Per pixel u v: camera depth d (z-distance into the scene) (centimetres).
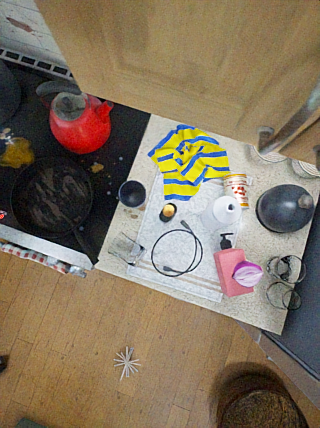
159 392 156.6
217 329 160.9
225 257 69.1
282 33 18.0
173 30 20.6
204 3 17.6
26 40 80.0
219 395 155.6
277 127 28.2
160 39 22.0
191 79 26.5
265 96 24.2
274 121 27.4
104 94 34.2
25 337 162.7
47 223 78.7
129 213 79.7
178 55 23.0
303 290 74.9
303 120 19.5
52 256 77.9
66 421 155.5
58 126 72.1
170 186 79.7
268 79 22.0
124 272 77.3
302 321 70.4
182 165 80.5
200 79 25.9
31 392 158.2
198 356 158.9
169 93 29.0
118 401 156.4
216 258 72.6
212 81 25.5
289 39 17.9
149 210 79.2
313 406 153.7
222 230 77.9
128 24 22.1
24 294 166.4
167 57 23.9
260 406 154.2
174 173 78.7
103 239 78.3
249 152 81.6
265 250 77.3
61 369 159.6
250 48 20.3
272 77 21.7
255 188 79.9
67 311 164.4
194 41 20.9
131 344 160.8
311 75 20.1
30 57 84.0
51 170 81.0
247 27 18.5
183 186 78.9
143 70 27.5
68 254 77.8
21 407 157.1
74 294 165.8
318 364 59.3
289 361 70.1
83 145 76.9
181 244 77.6
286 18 17.2
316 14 15.7
